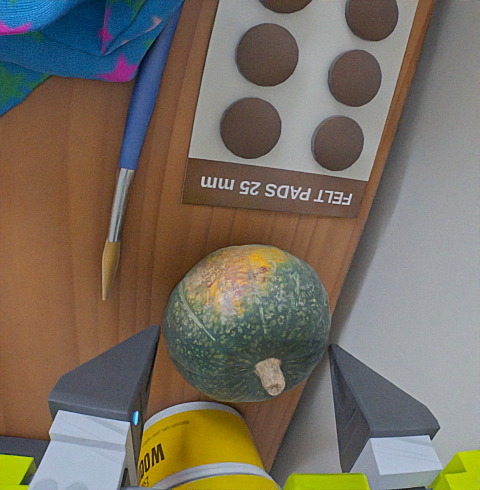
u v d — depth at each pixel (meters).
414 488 0.112
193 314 0.137
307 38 0.144
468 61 0.168
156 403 0.197
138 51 0.113
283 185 0.169
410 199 0.200
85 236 0.146
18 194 0.128
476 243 0.158
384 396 0.134
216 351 0.134
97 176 0.138
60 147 0.128
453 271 0.169
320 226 0.186
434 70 0.189
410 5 0.153
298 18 0.139
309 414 0.269
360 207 0.190
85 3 0.101
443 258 0.175
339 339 0.246
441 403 0.163
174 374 0.192
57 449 0.089
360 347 0.225
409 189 0.201
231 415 0.208
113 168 0.139
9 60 0.101
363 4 0.142
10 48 0.097
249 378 0.147
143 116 0.128
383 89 0.166
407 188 0.203
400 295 0.199
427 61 0.194
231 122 0.144
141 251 0.158
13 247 0.135
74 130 0.127
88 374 0.110
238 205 0.165
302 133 0.161
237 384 0.145
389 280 0.209
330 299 0.209
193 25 0.128
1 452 0.161
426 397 0.172
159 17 0.097
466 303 0.160
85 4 0.101
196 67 0.135
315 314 0.147
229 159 0.155
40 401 0.168
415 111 0.201
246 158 0.153
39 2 0.085
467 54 0.168
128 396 0.106
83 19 0.102
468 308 0.158
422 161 0.194
